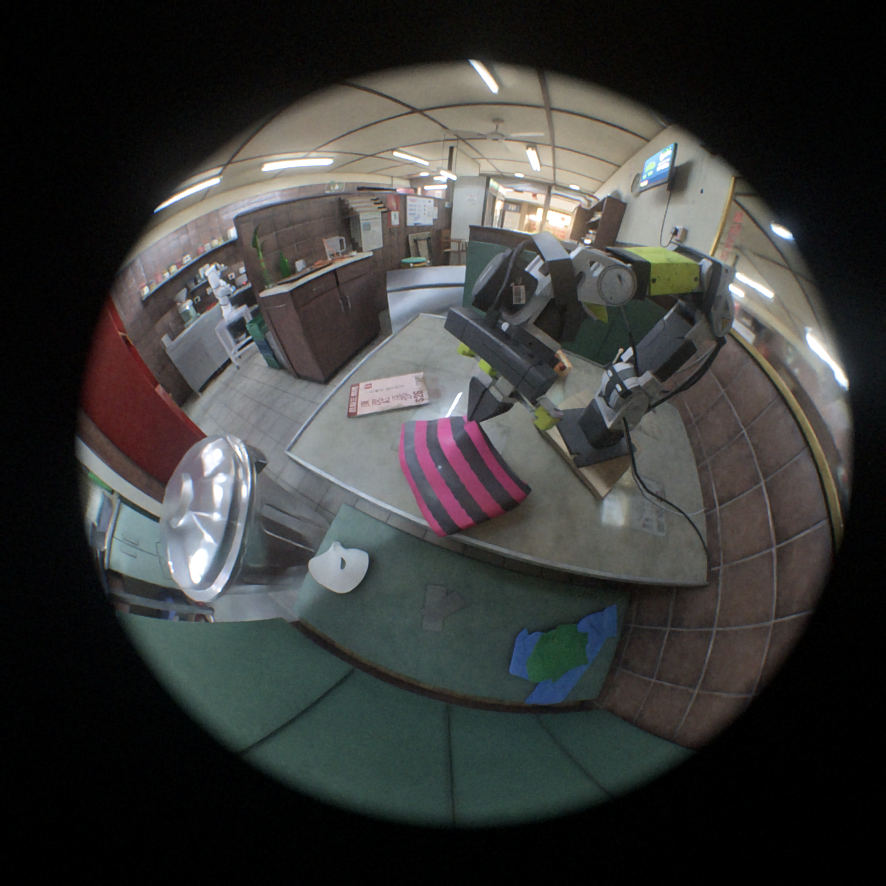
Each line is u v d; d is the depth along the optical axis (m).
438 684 0.332
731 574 0.169
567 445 0.372
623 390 0.263
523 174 2.017
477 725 0.193
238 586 0.289
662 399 0.256
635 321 0.688
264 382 1.482
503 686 0.333
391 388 0.440
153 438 0.317
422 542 0.555
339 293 1.154
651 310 0.607
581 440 0.377
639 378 0.243
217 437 0.374
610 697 0.239
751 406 0.215
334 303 1.160
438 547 0.552
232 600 0.557
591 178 1.253
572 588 0.497
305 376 1.477
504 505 0.277
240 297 1.589
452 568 0.523
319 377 1.403
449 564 0.528
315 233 0.876
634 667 0.263
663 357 0.203
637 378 0.252
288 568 0.499
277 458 1.101
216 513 0.266
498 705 0.320
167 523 0.177
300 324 0.988
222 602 0.517
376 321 1.706
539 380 0.161
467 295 0.913
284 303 0.858
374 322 1.683
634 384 0.251
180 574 0.145
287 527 0.523
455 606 0.462
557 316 0.189
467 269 0.798
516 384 0.178
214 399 1.344
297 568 0.548
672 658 0.180
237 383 1.477
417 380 0.458
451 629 0.430
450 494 0.286
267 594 0.663
